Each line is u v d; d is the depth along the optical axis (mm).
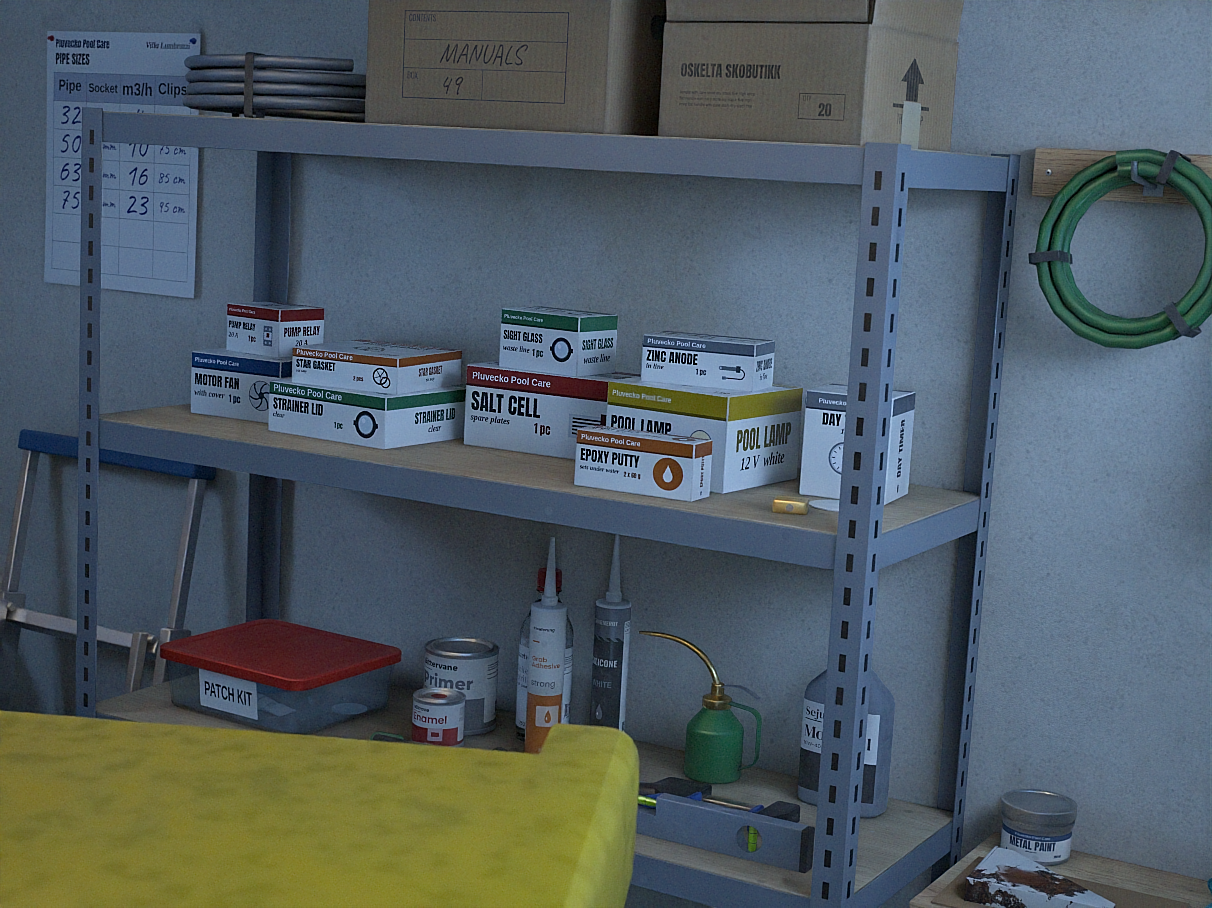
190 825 1300
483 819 1346
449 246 2838
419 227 2862
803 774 2499
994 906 2221
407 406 2560
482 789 1413
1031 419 2412
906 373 2491
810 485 2349
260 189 2955
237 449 2548
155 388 3170
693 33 2226
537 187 2749
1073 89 2341
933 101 2266
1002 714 2474
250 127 2478
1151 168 2207
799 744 2629
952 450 2470
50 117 3214
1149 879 2347
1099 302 2352
